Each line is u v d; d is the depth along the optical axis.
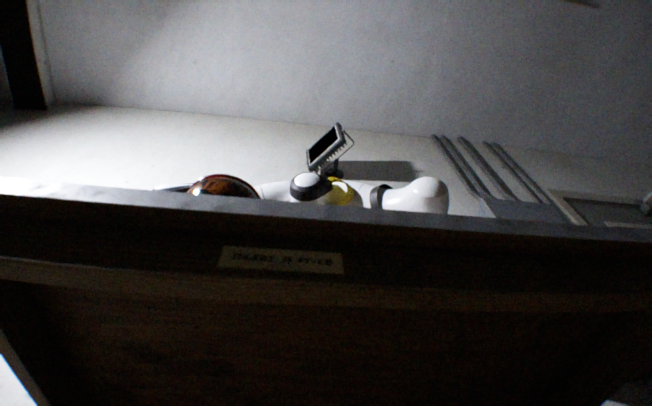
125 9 1.952
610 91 2.352
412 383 0.761
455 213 1.726
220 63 2.157
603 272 0.546
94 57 2.083
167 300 0.584
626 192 2.211
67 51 2.048
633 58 2.224
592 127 2.500
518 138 2.527
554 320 0.670
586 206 1.973
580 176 2.307
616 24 2.101
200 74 2.185
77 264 0.425
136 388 0.733
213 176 0.592
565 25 2.107
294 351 0.674
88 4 1.917
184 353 0.665
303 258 0.489
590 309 0.515
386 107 2.360
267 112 2.340
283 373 0.714
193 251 0.474
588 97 2.373
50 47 2.025
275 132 2.227
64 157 1.685
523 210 1.575
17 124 1.906
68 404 0.672
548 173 2.268
